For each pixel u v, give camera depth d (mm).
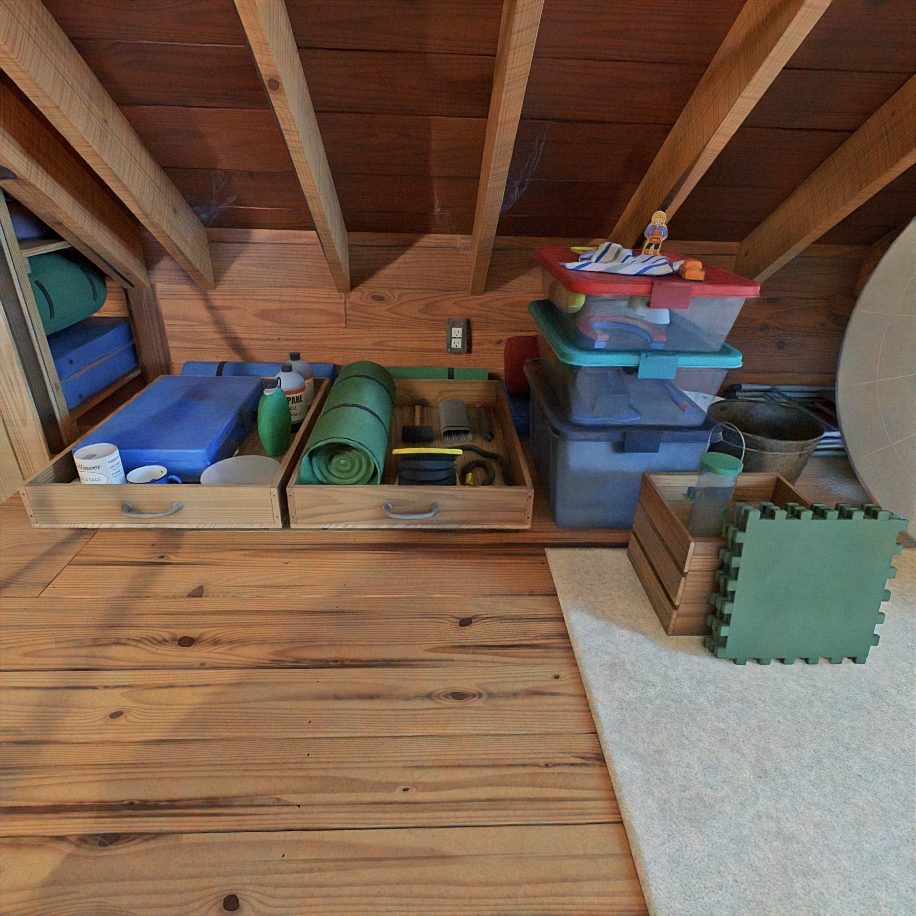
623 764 868
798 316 2133
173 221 1679
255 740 892
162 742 884
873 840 780
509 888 720
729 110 1171
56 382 1650
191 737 894
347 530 1406
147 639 1071
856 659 1054
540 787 838
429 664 1038
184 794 814
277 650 1057
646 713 951
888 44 1206
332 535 1385
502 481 1513
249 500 1275
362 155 1555
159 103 1371
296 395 1696
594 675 1019
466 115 1408
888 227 1909
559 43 1205
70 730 898
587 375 1470
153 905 692
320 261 1978
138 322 2047
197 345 2093
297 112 1223
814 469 1772
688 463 1346
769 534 976
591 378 1458
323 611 1152
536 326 2111
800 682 1019
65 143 1510
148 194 1530
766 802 822
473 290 2007
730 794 831
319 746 886
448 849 759
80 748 872
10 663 1012
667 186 1476
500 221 1875
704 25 1163
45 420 1663
